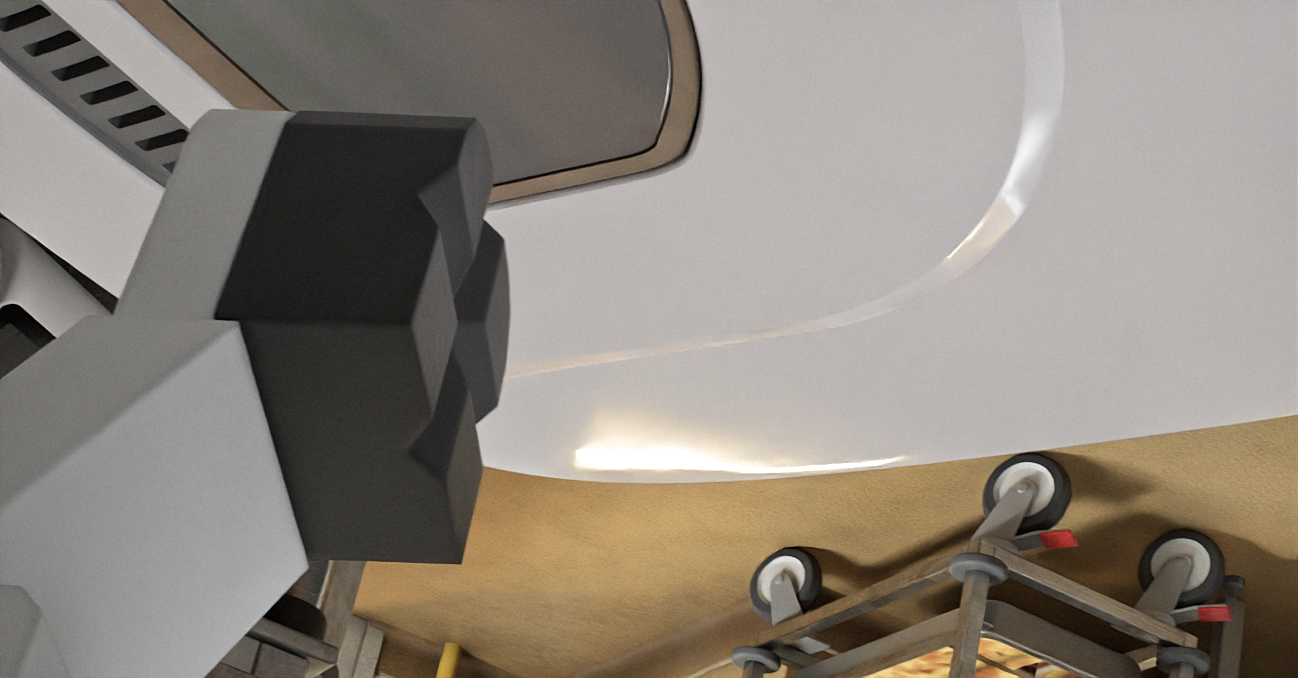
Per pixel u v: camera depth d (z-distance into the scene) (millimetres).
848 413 279
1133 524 2949
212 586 102
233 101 236
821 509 3124
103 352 95
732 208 235
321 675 2301
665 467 304
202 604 102
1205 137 212
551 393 289
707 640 3594
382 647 3975
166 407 94
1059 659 2756
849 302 249
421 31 219
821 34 205
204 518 100
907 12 200
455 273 107
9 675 81
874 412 277
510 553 3532
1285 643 3189
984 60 204
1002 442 279
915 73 208
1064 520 2984
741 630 3496
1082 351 254
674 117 223
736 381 276
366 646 3953
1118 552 3036
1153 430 269
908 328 256
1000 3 196
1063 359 256
